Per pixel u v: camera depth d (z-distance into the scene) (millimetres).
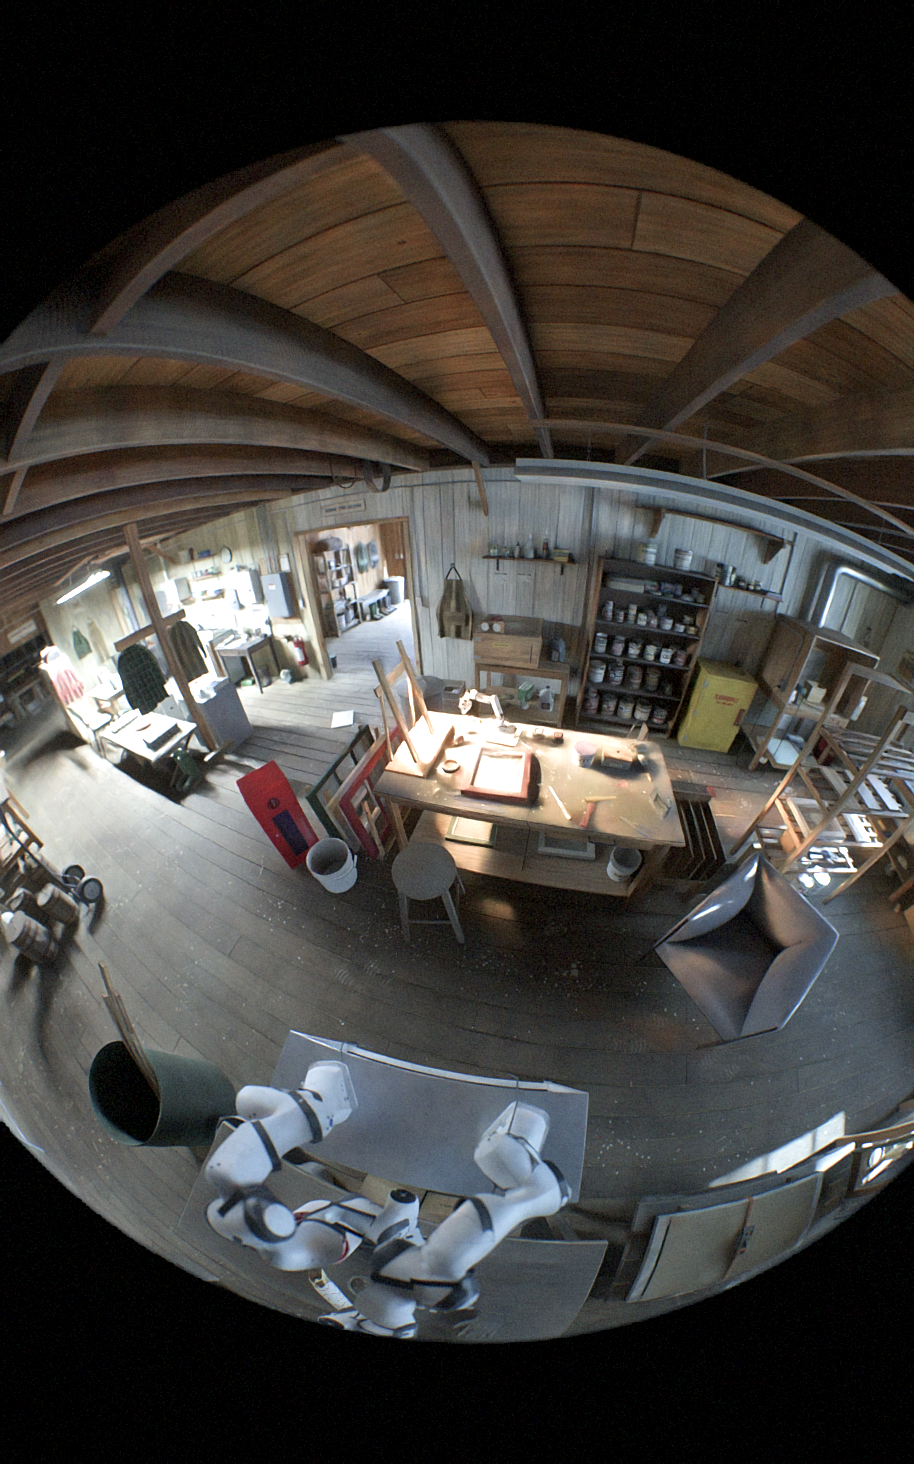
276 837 1958
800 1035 957
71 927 1305
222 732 3114
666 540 2558
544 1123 569
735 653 2947
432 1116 618
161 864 2015
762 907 1237
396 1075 723
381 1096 659
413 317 554
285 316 397
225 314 265
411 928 1860
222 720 3095
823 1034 890
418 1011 1445
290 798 1950
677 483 1092
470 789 1628
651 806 1540
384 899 2019
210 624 4532
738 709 2801
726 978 1081
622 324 520
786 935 1087
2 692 3615
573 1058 1208
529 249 262
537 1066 1191
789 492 1372
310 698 4209
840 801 1133
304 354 529
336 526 3214
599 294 398
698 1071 1011
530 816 1526
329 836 2329
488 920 1911
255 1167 215
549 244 238
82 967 1107
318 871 2076
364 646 5693
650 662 2973
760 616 2635
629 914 1876
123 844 2097
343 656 5355
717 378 463
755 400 712
